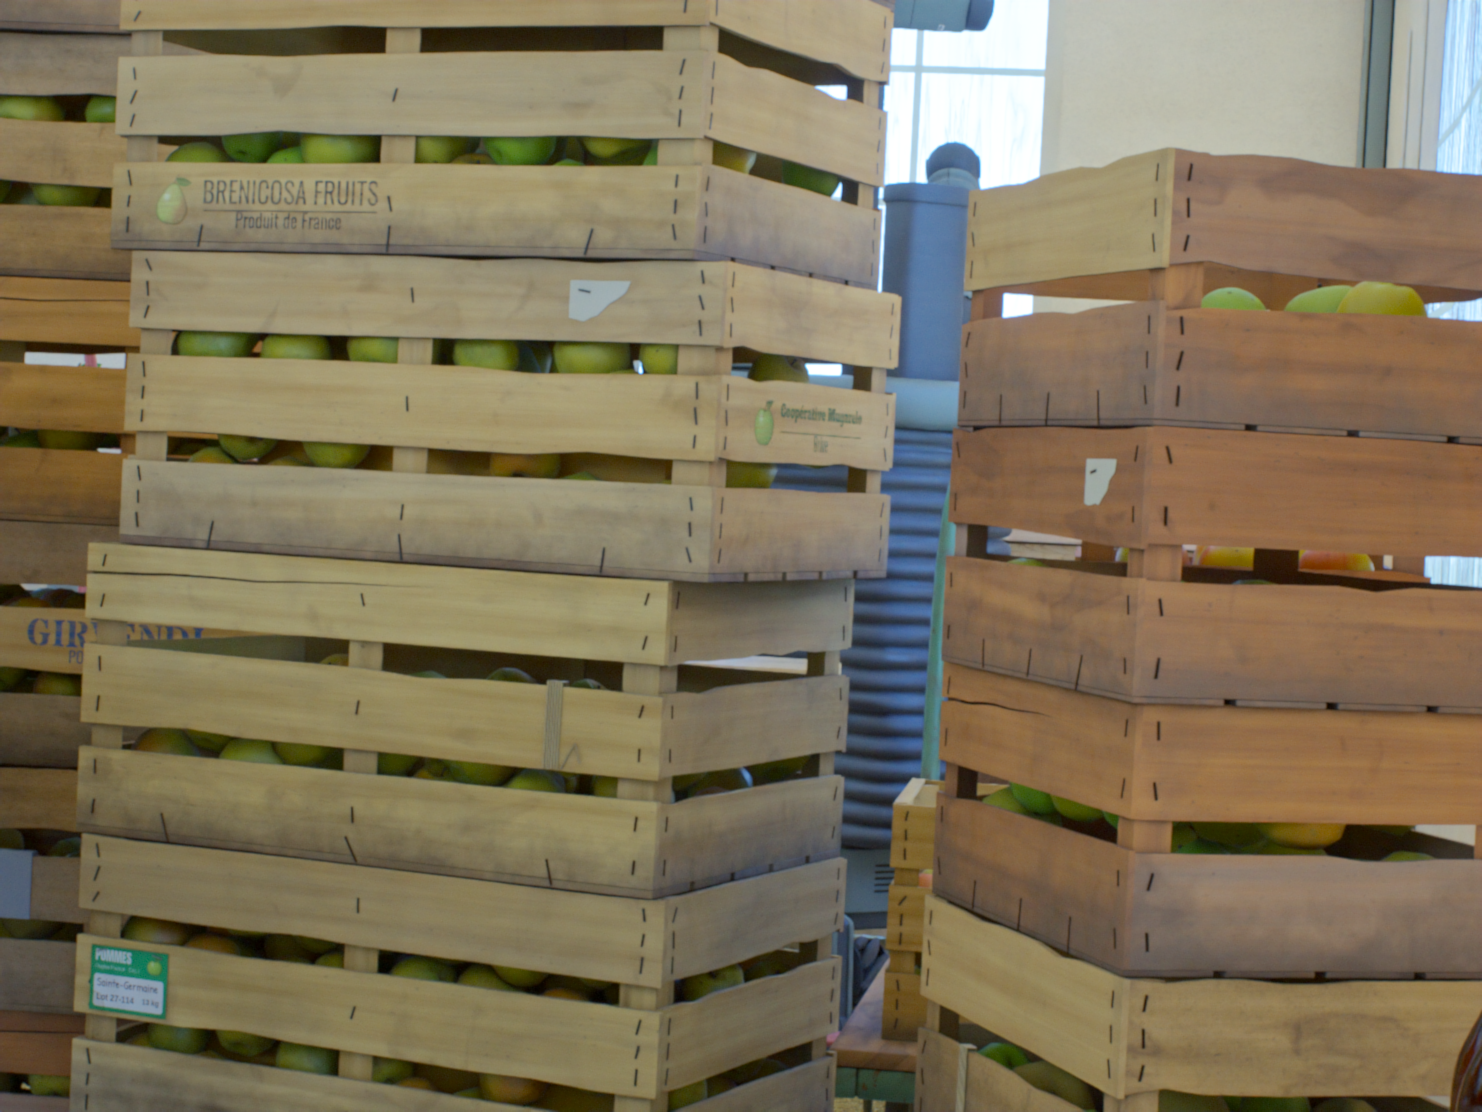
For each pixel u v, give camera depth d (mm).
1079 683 2197
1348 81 5910
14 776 3388
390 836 2706
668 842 2618
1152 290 2123
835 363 2956
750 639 2744
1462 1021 2181
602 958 2618
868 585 4699
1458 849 2271
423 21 2688
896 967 3490
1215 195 2105
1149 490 2100
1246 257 2113
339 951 2773
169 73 2804
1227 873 2137
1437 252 2151
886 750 4703
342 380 2730
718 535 2594
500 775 2704
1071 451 2232
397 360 2733
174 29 2805
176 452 3422
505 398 2661
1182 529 2108
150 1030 2846
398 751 2703
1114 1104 2125
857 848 4778
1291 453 2127
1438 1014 2176
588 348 2652
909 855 3480
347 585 2725
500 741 2658
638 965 2604
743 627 2729
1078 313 2241
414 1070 2767
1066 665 2223
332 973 2730
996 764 2372
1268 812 2144
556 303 2640
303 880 2743
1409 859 2228
